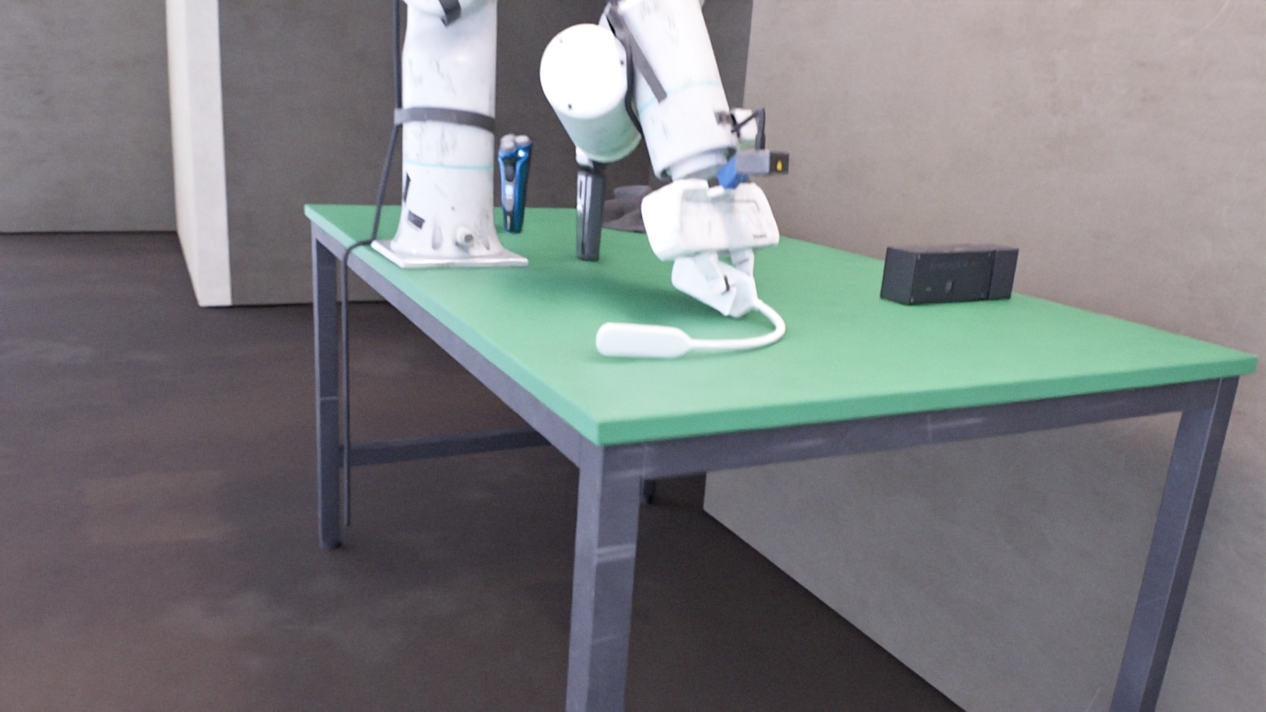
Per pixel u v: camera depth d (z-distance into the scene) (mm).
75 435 2568
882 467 1725
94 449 2482
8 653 1590
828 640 1790
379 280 1371
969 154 1502
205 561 1945
